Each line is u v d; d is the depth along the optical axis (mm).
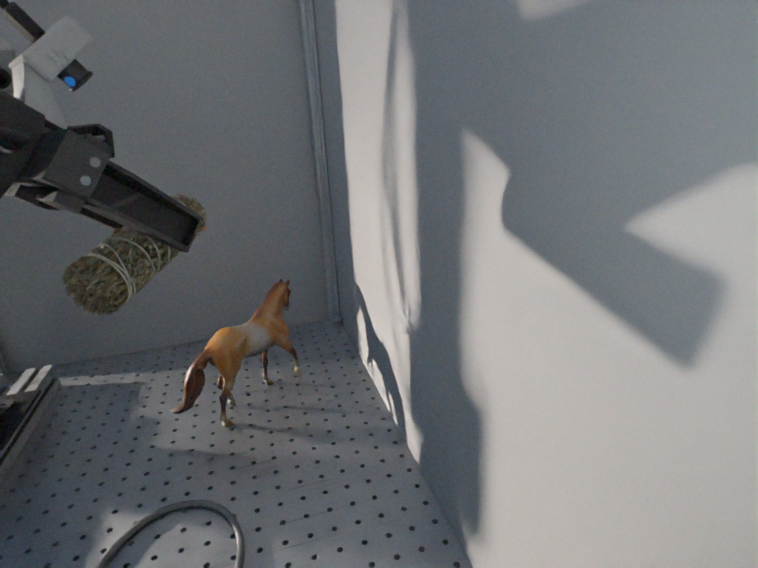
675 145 172
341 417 655
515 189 276
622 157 196
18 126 241
